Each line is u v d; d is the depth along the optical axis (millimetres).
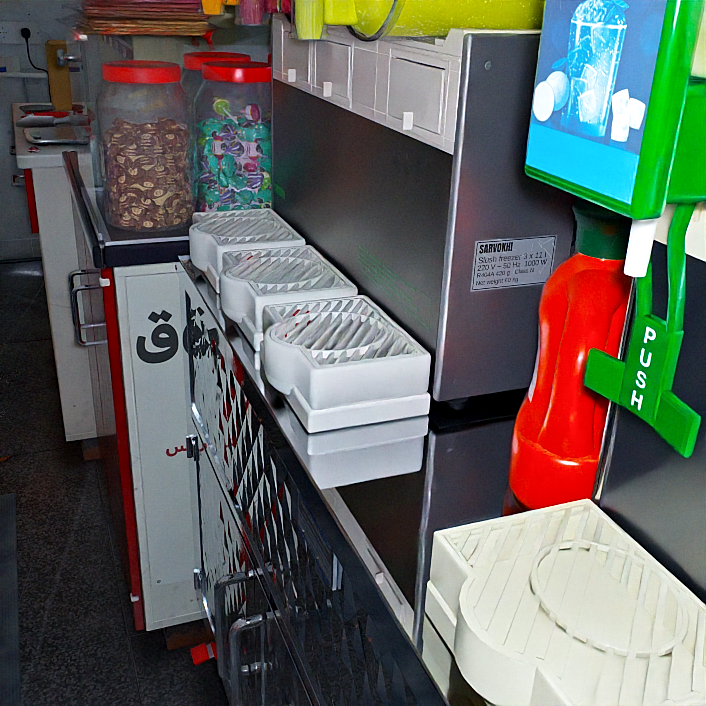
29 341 3009
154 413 1413
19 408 2552
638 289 430
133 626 1727
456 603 534
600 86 349
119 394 1384
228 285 996
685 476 510
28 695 1555
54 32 3526
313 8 714
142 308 1329
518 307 816
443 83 736
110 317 1325
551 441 660
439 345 805
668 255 397
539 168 397
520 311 819
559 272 701
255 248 1128
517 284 804
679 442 415
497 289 798
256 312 951
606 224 661
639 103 328
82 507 2099
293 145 1166
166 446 1447
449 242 760
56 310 2078
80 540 1979
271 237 1161
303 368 796
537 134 395
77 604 1780
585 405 641
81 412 2214
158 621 1606
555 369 652
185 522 1526
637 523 558
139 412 1402
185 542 1545
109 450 1695
